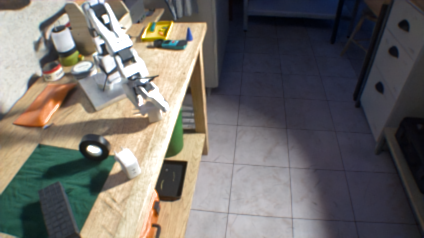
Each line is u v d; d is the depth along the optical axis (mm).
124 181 585
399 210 1257
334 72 2154
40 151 660
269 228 1260
